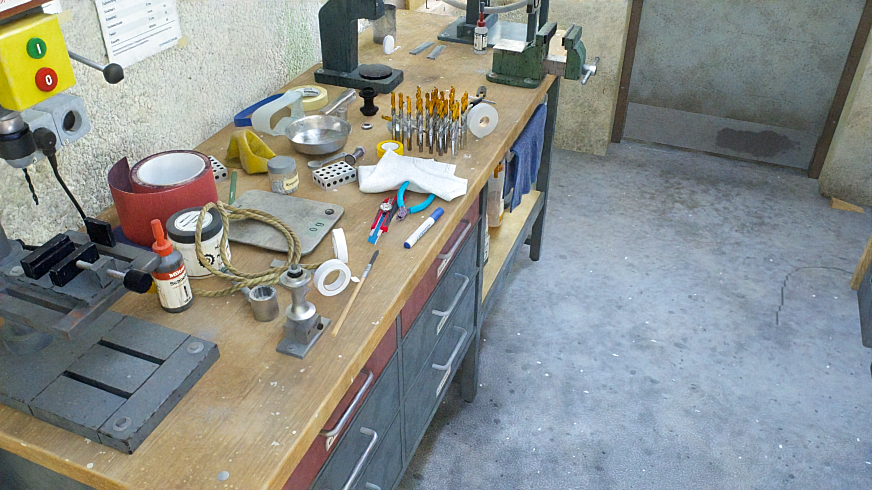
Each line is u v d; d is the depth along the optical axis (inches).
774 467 77.96
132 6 53.21
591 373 89.76
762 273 107.07
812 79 122.71
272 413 38.40
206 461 35.75
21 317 33.54
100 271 34.11
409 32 89.40
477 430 82.16
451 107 61.51
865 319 95.66
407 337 55.69
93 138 52.91
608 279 105.61
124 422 35.99
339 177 57.69
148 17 55.02
